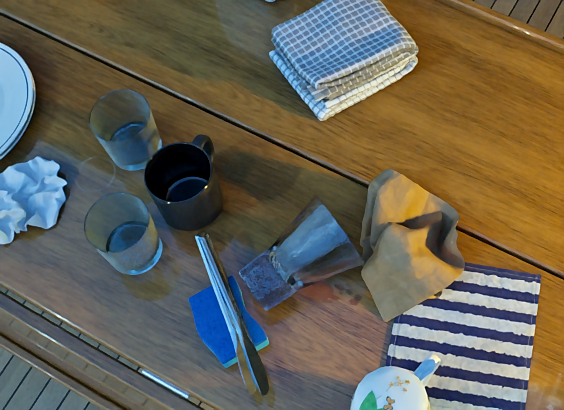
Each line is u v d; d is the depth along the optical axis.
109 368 1.053
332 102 1.184
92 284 1.074
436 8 1.313
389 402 0.906
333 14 1.210
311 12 1.215
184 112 1.198
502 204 1.157
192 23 1.273
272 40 1.215
